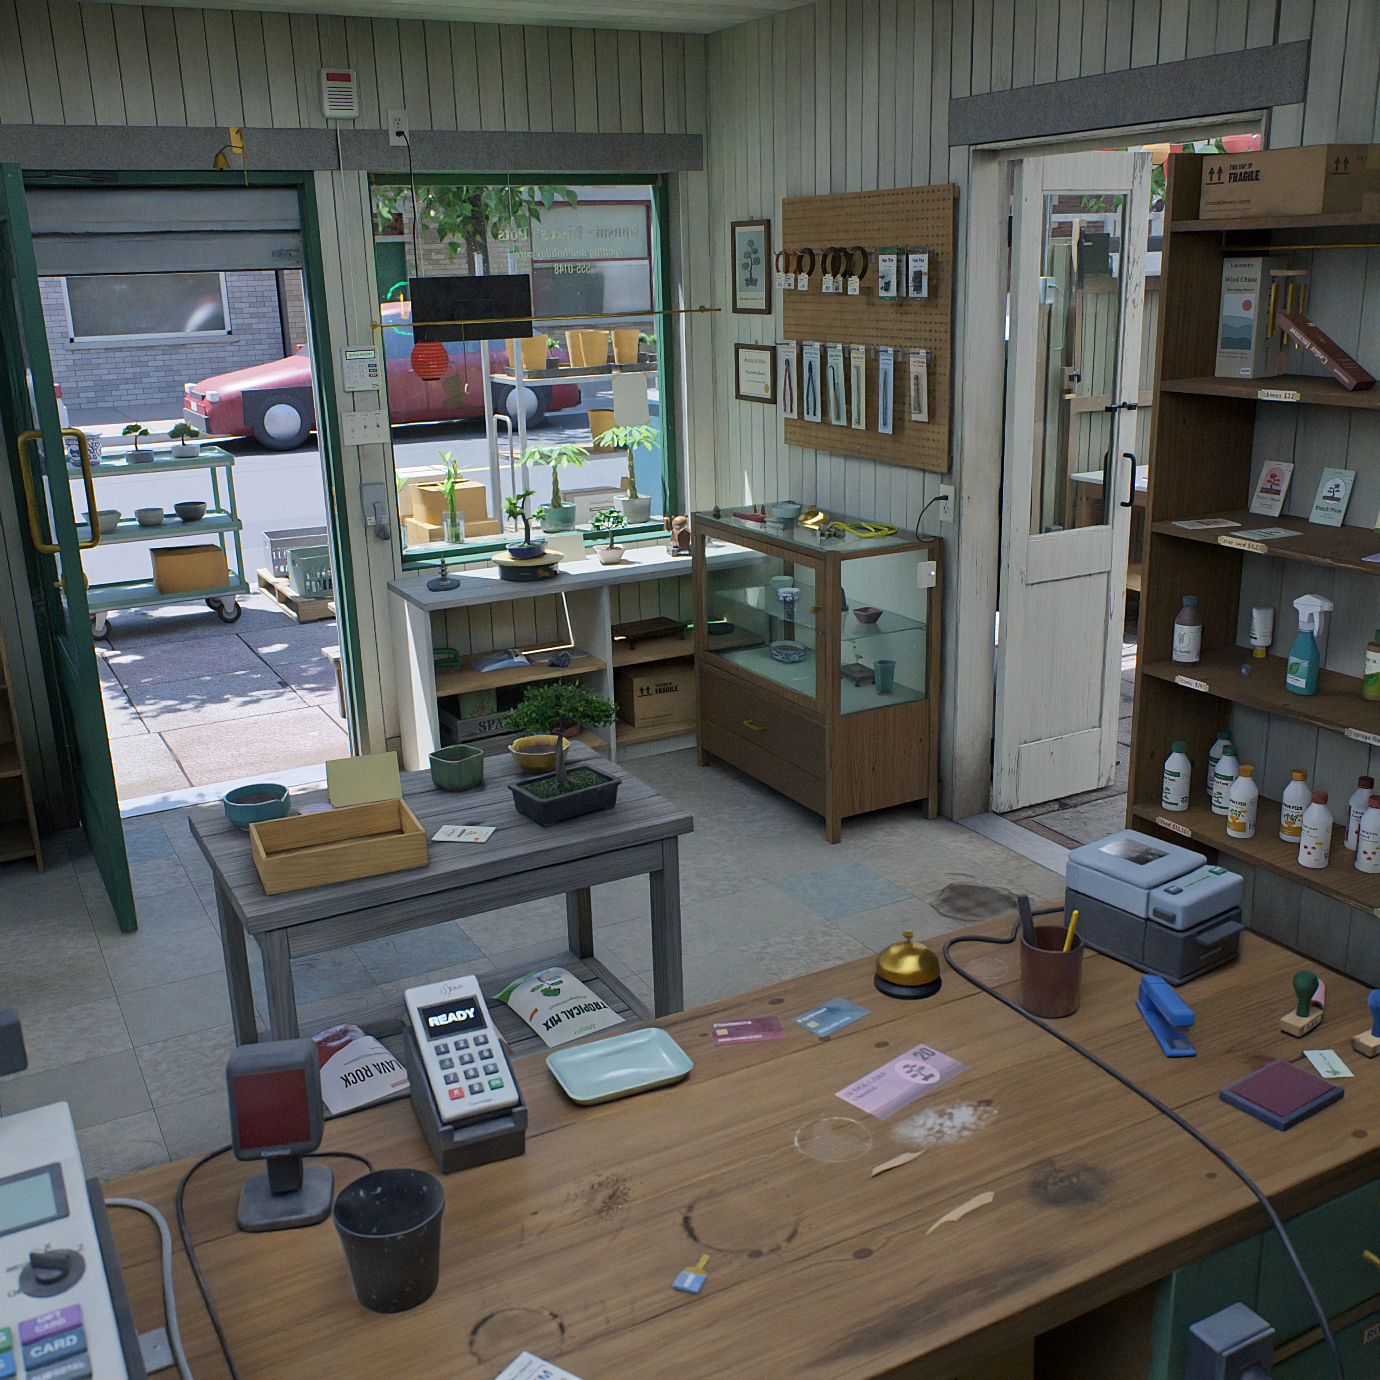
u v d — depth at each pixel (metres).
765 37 5.014
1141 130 3.642
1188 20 3.446
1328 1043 1.679
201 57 4.558
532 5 4.636
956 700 4.664
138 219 4.668
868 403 4.784
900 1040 1.712
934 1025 1.743
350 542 5.166
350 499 5.128
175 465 7.363
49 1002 3.767
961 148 4.220
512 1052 3.082
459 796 3.100
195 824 2.987
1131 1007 1.771
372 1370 1.225
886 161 4.537
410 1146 1.534
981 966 1.882
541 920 4.152
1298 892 3.525
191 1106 3.279
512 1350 1.242
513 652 5.290
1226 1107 1.561
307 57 4.709
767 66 5.032
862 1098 1.596
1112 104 3.682
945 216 4.290
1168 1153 1.485
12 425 4.555
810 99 4.836
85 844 4.802
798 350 5.096
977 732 4.736
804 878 4.381
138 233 4.723
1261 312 3.189
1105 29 3.668
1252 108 3.319
